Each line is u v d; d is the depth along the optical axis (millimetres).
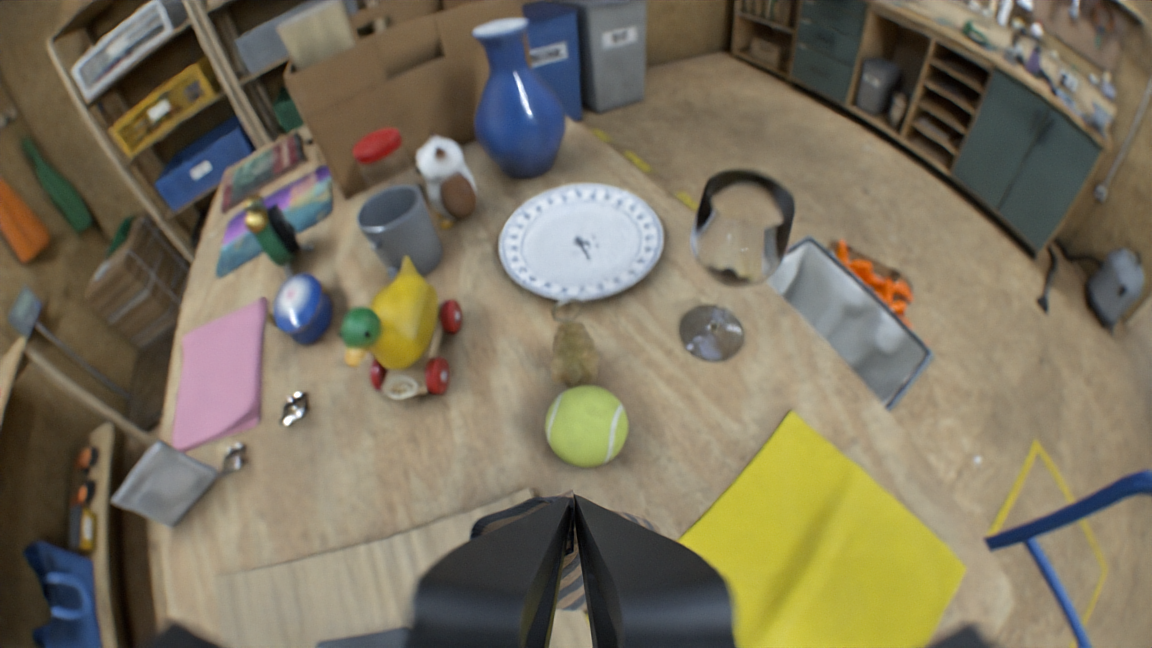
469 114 648
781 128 2185
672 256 460
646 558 70
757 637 210
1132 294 647
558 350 326
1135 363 673
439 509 315
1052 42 828
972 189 1530
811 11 1981
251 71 1397
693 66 2884
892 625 186
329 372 418
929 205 1643
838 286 843
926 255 1445
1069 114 747
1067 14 616
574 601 146
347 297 488
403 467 342
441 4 868
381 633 233
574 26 1945
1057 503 617
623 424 299
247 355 441
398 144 517
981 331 1153
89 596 494
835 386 332
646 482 311
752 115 2306
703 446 322
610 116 2432
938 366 1122
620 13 1992
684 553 70
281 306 428
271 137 1895
